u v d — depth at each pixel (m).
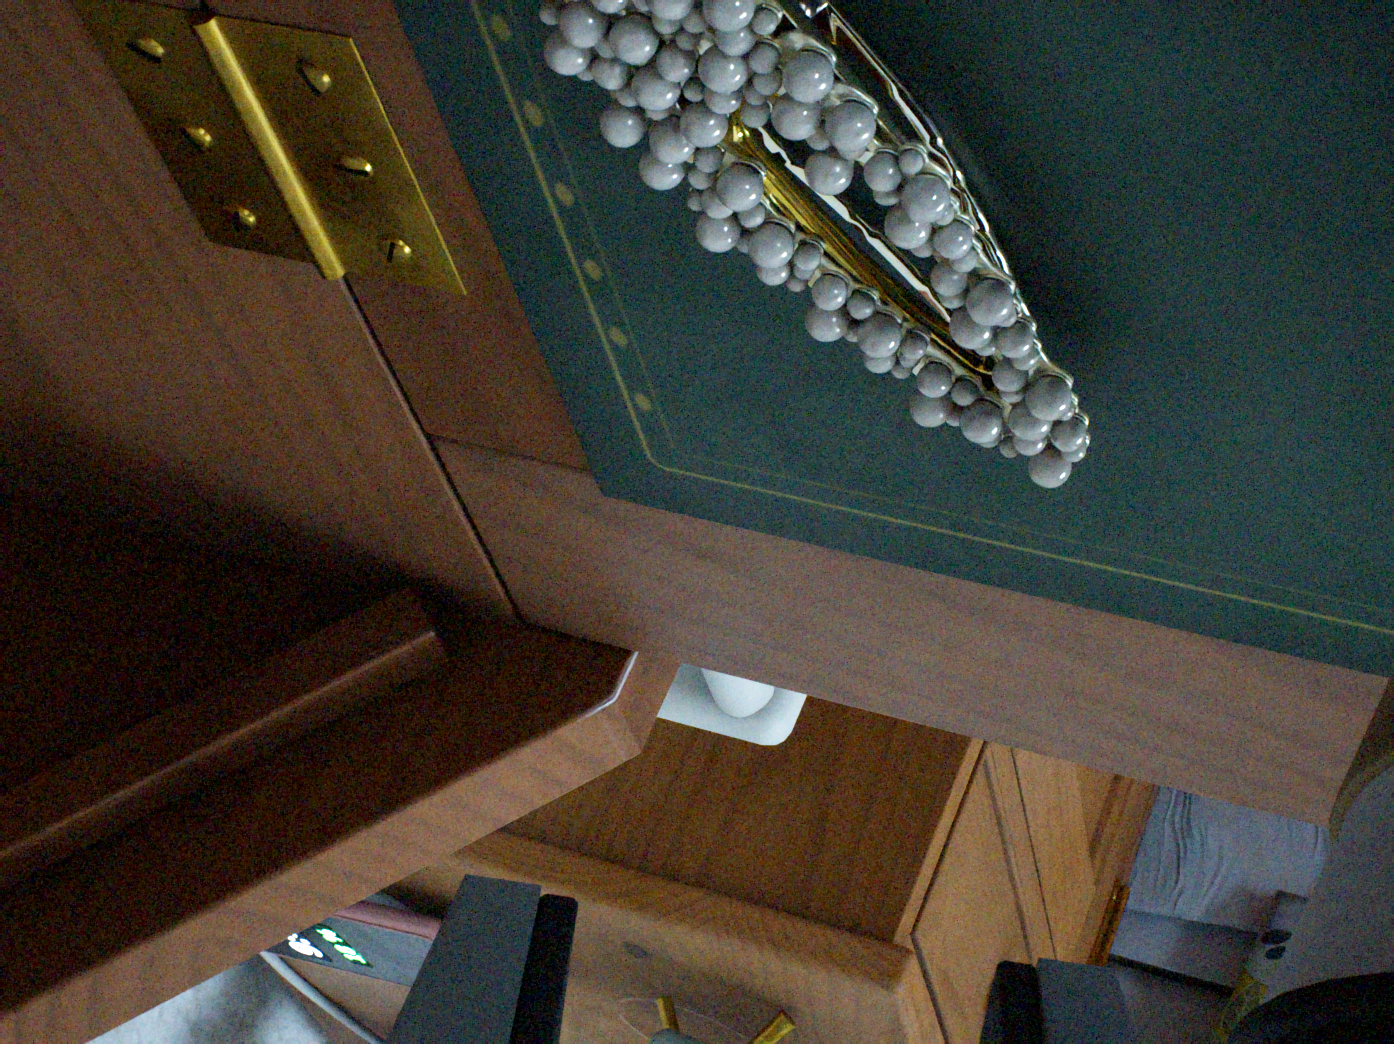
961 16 0.241
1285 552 0.301
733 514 0.346
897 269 0.278
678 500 0.348
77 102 0.320
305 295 0.340
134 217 0.340
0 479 0.441
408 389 0.352
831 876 0.970
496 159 0.293
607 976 1.049
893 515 0.329
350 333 0.345
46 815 0.396
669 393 0.324
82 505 0.436
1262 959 1.420
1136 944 1.489
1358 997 0.160
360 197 0.312
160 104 0.312
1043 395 0.269
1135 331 0.274
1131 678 0.344
